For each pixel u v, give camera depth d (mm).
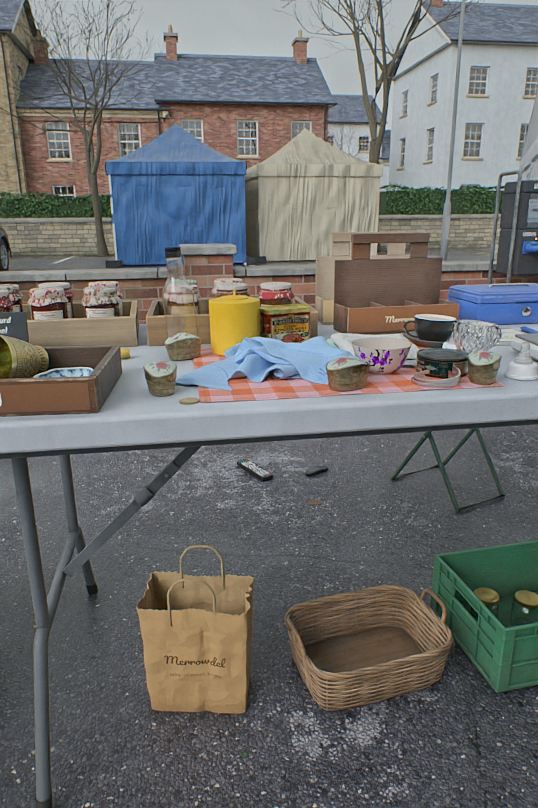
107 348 975
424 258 1383
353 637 1438
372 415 835
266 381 933
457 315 1347
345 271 1345
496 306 1392
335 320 1361
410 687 1264
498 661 1245
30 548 1016
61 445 778
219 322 1099
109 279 3914
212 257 3941
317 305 1488
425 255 1381
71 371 915
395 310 1306
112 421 780
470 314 1428
